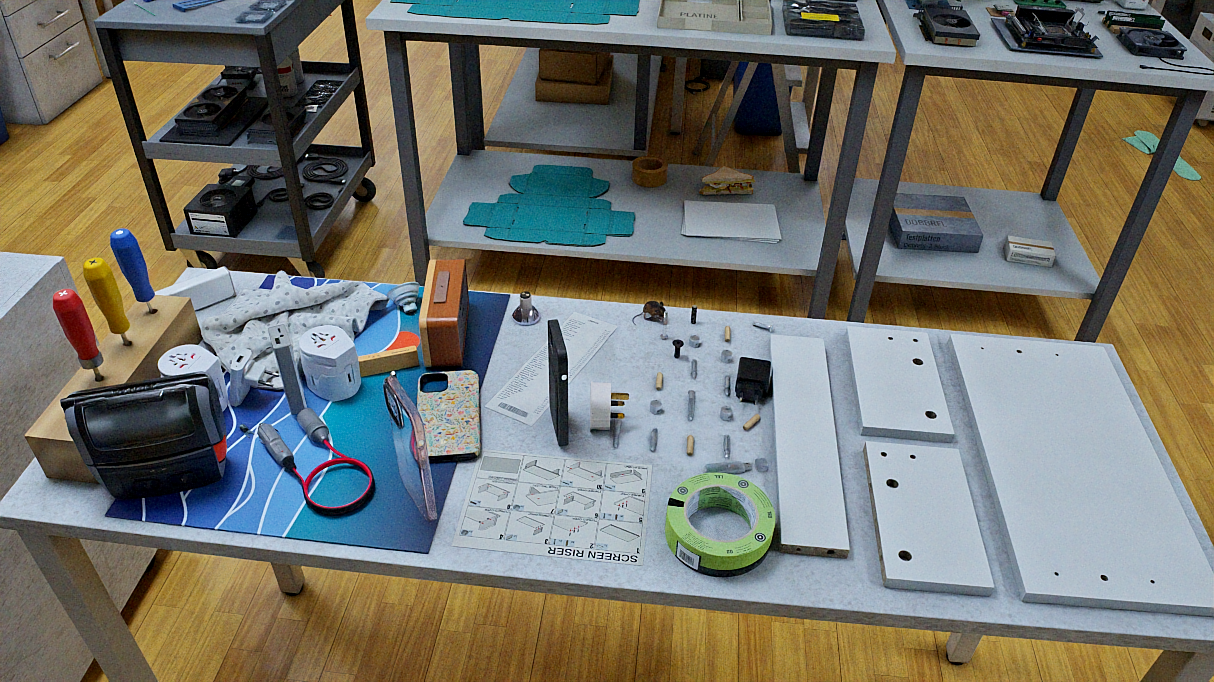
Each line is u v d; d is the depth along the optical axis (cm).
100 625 114.7
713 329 129.4
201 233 259.0
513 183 275.7
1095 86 201.2
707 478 102.3
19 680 143.0
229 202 259.9
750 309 263.3
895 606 93.7
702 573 96.4
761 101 341.3
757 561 96.6
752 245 253.3
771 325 128.7
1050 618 92.8
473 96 290.2
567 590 96.1
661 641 177.5
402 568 96.8
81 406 93.6
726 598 94.2
